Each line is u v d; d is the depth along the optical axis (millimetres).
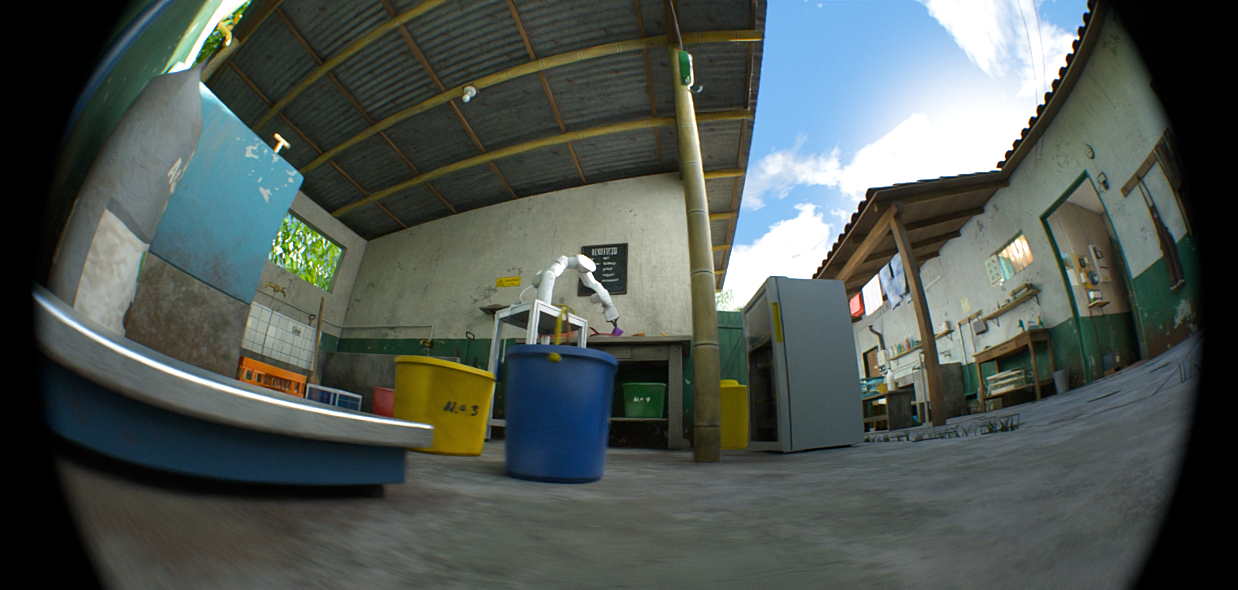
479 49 2121
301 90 1822
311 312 3270
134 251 164
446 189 3653
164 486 73
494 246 3643
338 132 2526
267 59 1433
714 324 1298
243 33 914
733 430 2147
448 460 727
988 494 190
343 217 3775
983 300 3484
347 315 3808
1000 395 2936
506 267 3510
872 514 259
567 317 835
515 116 2833
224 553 68
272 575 78
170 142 185
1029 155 2032
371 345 3546
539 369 630
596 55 2202
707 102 2777
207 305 522
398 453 310
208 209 496
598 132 2974
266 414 157
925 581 103
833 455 1019
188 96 186
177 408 87
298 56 1585
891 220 2799
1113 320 1353
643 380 2858
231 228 589
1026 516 106
